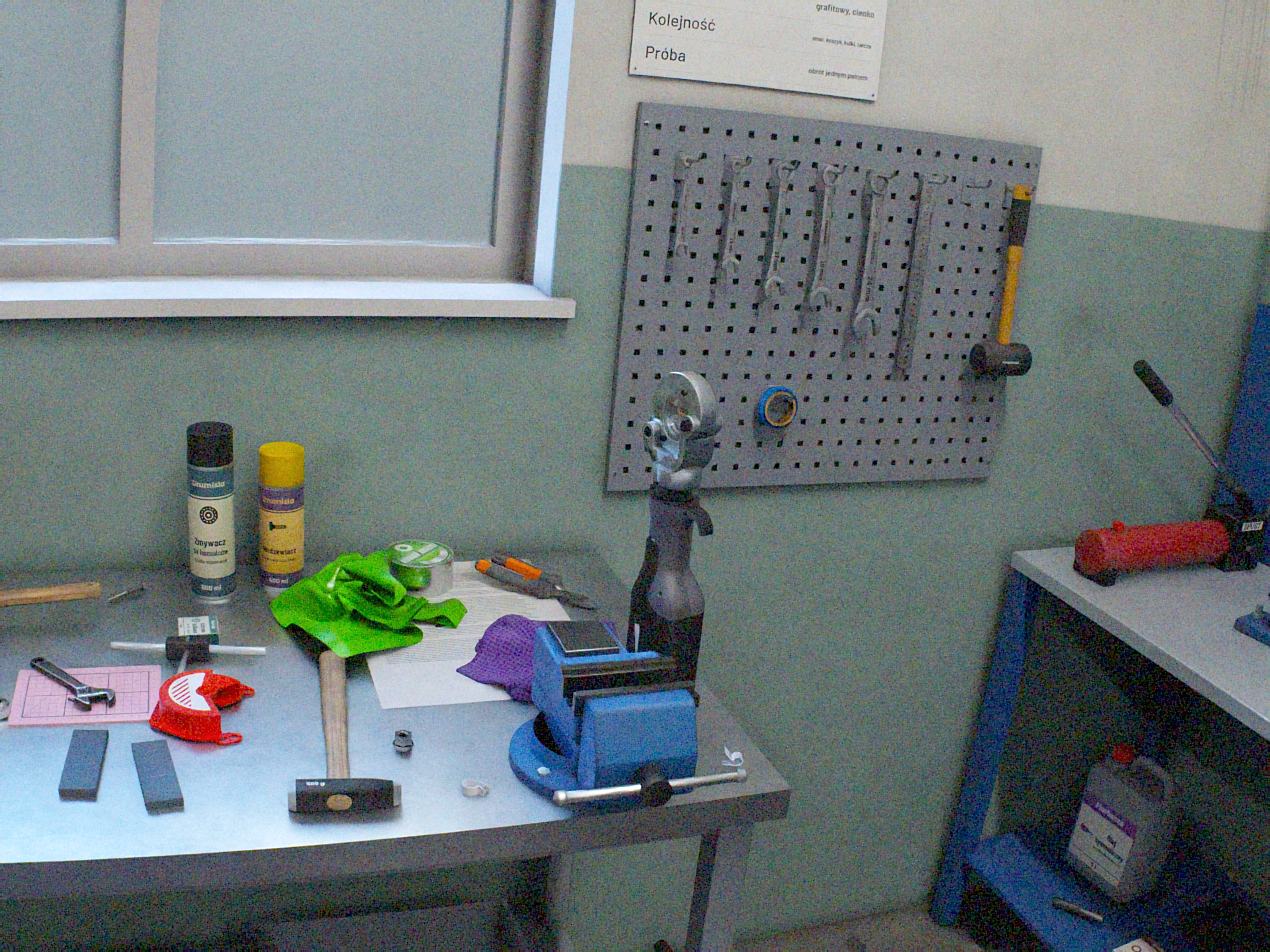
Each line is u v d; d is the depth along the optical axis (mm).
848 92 1845
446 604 1653
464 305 1728
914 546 2178
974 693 2355
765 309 1904
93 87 1639
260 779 1237
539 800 1261
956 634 2285
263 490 1638
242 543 1752
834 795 2313
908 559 2183
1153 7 1995
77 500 1645
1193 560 2154
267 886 1953
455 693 1460
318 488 1766
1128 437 2282
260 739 1311
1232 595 2081
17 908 1806
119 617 1546
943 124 1927
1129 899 2218
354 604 1541
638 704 1187
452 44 1802
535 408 1843
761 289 1890
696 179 1795
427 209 1874
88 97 1641
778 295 1904
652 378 1876
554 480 1892
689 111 1757
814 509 2076
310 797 1185
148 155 1677
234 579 1648
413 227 1876
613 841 1263
